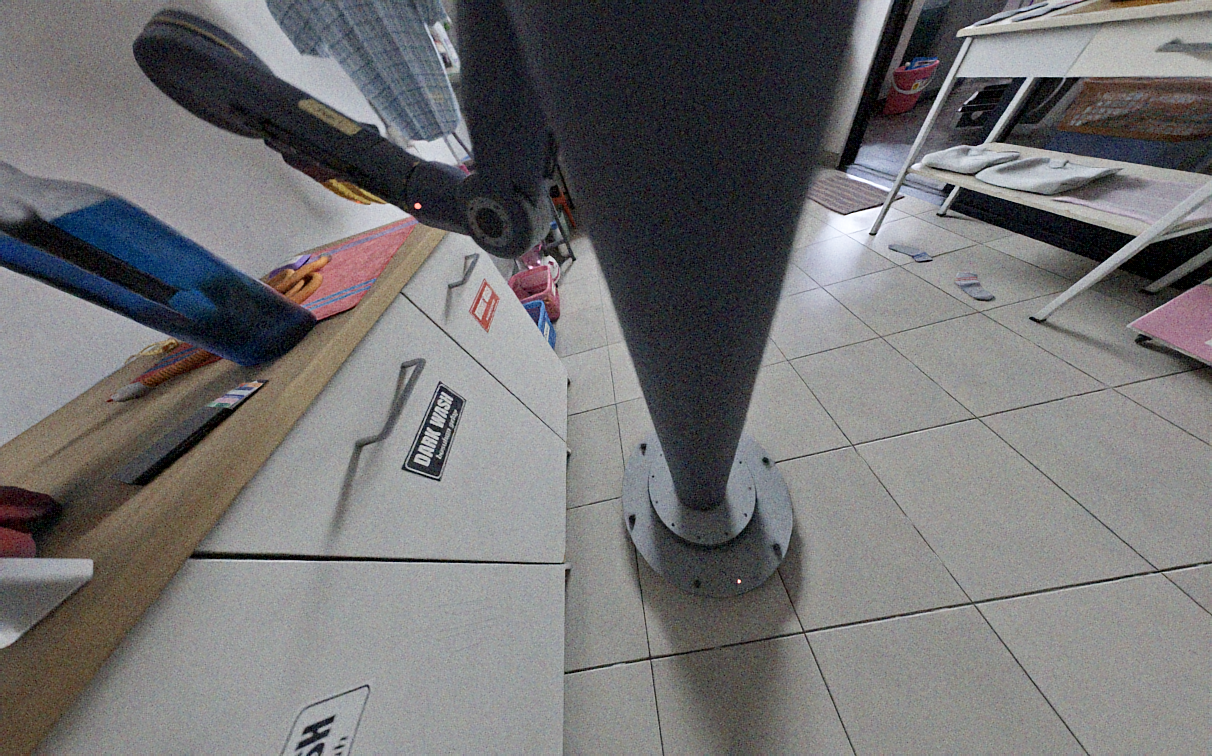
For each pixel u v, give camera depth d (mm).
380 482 348
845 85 1938
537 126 279
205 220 587
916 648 585
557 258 2303
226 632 211
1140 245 750
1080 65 769
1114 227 786
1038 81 1150
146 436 276
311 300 432
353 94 1068
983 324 1028
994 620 585
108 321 449
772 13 77
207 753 191
